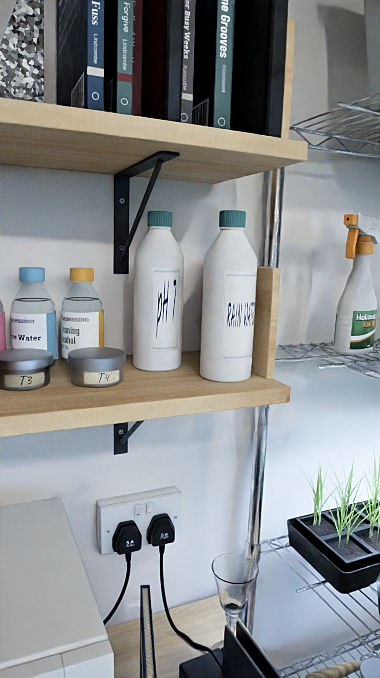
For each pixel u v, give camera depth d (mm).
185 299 783
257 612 988
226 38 531
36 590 488
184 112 523
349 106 634
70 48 531
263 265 831
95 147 512
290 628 1040
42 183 659
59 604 470
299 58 784
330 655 1117
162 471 827
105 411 507
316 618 1069
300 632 1056
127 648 772
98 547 787
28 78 473
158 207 734
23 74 470
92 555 802
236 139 509
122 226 713
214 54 533
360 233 735
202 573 907
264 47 533
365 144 829
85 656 410
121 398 534
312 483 888
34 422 478
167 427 814
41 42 471
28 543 567
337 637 1114
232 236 588
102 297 725
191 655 762
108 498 790
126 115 458
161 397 543
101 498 788
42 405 502
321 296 897
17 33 461
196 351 799
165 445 819
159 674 724
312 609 1057
